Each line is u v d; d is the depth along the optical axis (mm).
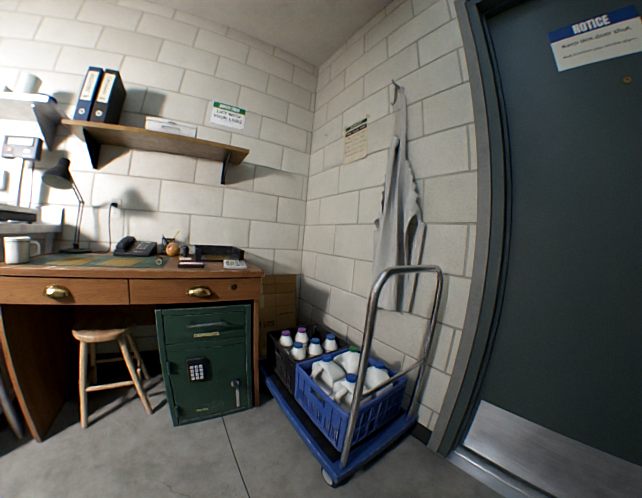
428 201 820
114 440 522
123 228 980
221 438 697
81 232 838
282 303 1560
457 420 625
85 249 781
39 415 397
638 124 260
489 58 545
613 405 285
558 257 489
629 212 313
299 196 1637
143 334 1065
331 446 592
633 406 240
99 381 791
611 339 333
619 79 272
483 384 648
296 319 1632
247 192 1400
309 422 703
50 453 345
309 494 506
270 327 1483
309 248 1607
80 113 618
